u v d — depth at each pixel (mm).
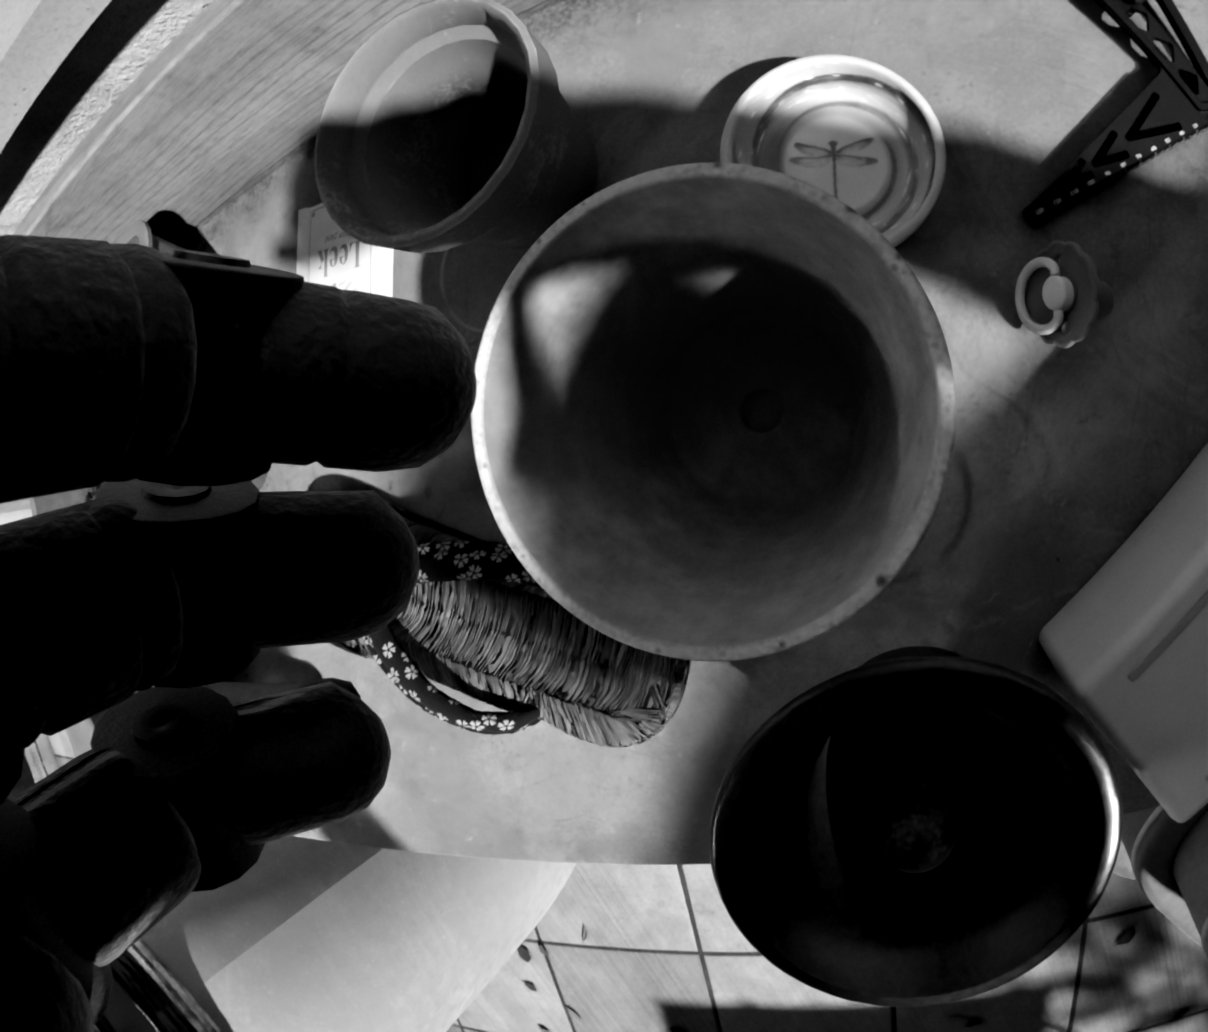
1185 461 230
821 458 282
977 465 270
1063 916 156
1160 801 187
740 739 329
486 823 401
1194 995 865
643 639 199
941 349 156
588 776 367
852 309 211
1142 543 223
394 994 691
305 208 388
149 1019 483
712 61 286
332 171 268
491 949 884
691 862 350
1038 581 265
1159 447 235
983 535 273
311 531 59
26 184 382
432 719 405
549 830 383
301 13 264
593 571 220
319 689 67
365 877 764
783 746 189
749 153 274
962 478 273
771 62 275
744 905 196
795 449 286
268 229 409
